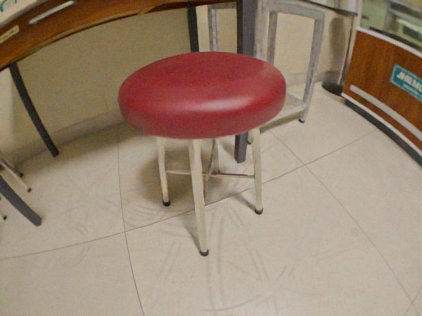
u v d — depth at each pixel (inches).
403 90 27.56
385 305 12.14
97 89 37.74
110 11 12.28
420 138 26.24
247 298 17.31
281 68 53.52
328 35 50.09
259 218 24.98
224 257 21.29
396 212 21.79
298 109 37.25
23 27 8.67
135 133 41.45
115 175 32.12
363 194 25.71
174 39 37.66
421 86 22.25
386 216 21.79
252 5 16.25
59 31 11.13
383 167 29.55
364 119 43.14
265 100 9.84
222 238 23.20
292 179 29.57
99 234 23.51
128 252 21.82
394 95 30.58
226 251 21.86
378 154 32.45
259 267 19.97
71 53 29.66
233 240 22.90
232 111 9.24
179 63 13.55
